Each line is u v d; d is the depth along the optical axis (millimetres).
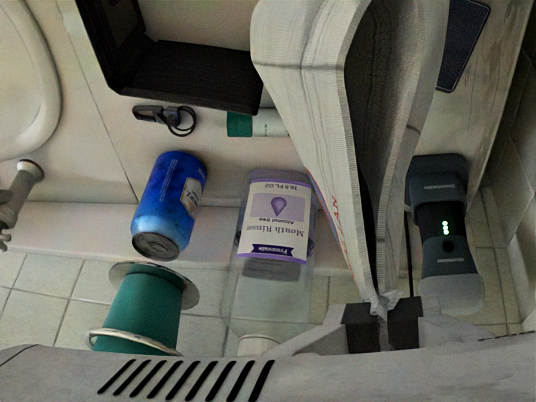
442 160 440
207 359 82
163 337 368
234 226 545
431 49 196
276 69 143
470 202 501
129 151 512
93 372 80
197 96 336
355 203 109
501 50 337
